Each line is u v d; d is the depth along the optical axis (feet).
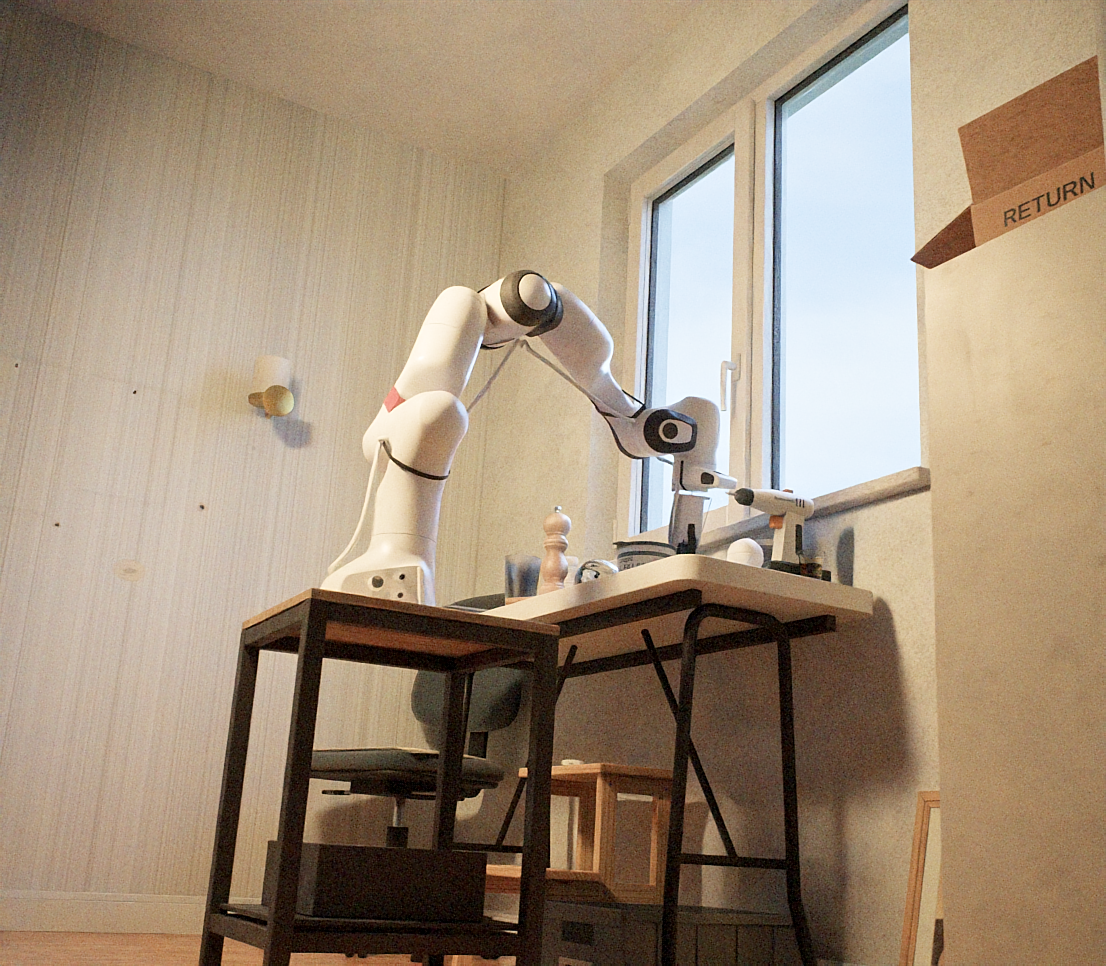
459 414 6.621
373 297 12.718
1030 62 7.350
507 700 10.781
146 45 11.932
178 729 10.799
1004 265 4.517
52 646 10.409
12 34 11.340
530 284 7.142
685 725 7.053
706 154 10.862
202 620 11.108
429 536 6.651
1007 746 4.106
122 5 11.373
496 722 10.914
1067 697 3.941
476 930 6.410
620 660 9.395
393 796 10.590
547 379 12.099
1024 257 4.441
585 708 10.335
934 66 8.079
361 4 11.170
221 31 11.659
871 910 7.179
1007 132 4.723
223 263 11.940
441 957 6.882
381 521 6.627
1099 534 3.952
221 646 11.147
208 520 11.330
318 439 12.066
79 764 10.324
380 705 11.817
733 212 10.241
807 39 9.781
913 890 6.729
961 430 4.547
